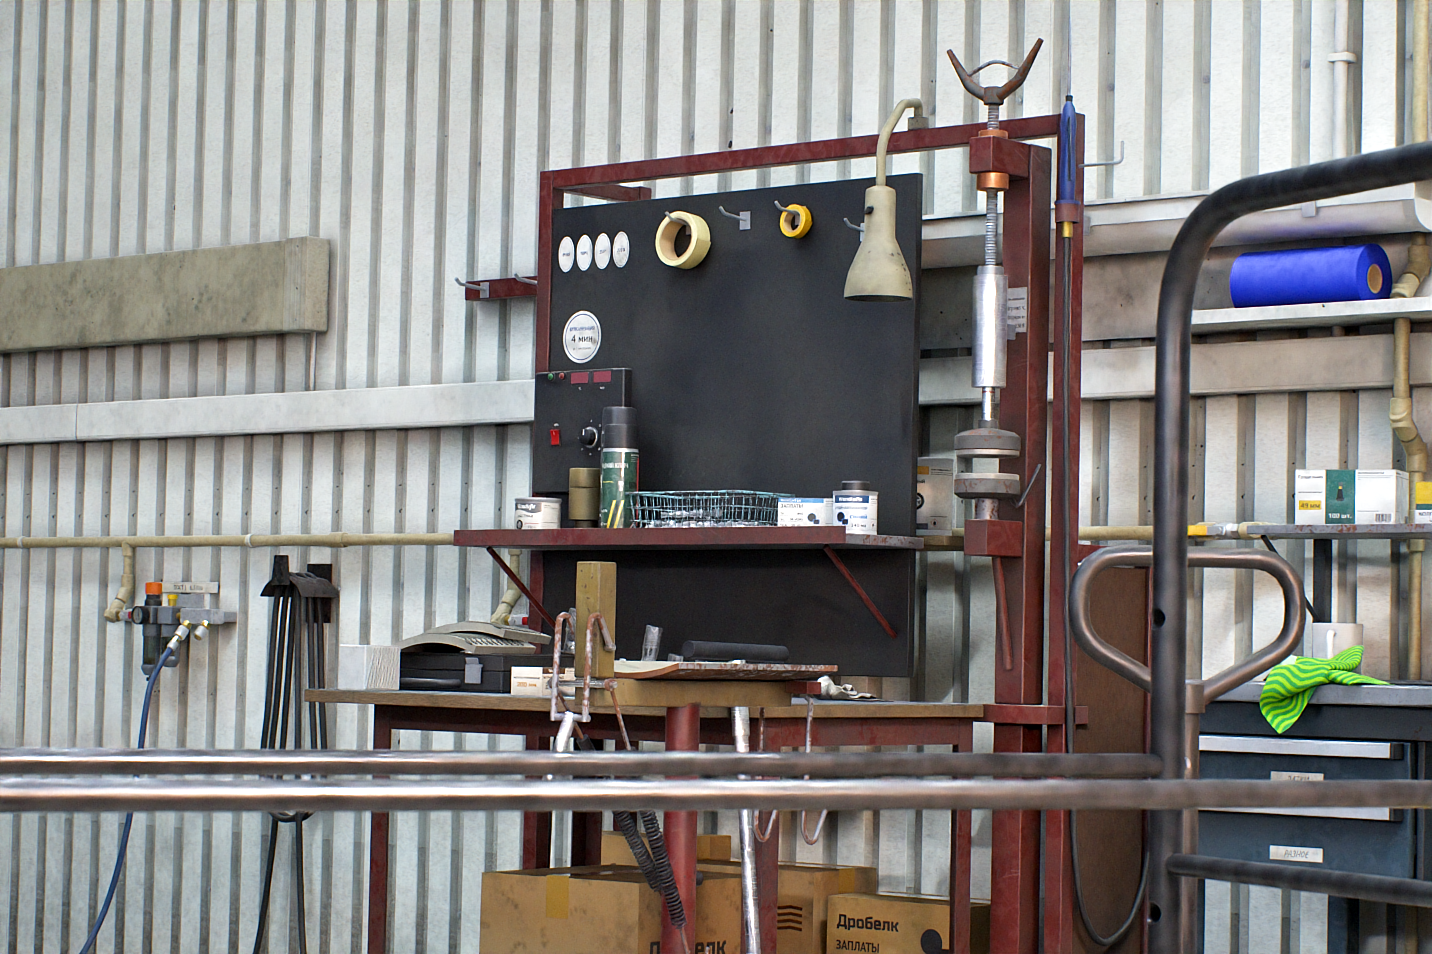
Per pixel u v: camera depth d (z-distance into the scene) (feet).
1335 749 15.638
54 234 25.507
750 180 20.777
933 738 17.356
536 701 16.673
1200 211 8.691
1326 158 18.004
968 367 19.342
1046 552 19.120
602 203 21.624
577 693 14.325
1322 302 17.376
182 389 24.376
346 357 23.276
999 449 17.431
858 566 18.533
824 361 18.781
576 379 19.973
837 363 18.716
